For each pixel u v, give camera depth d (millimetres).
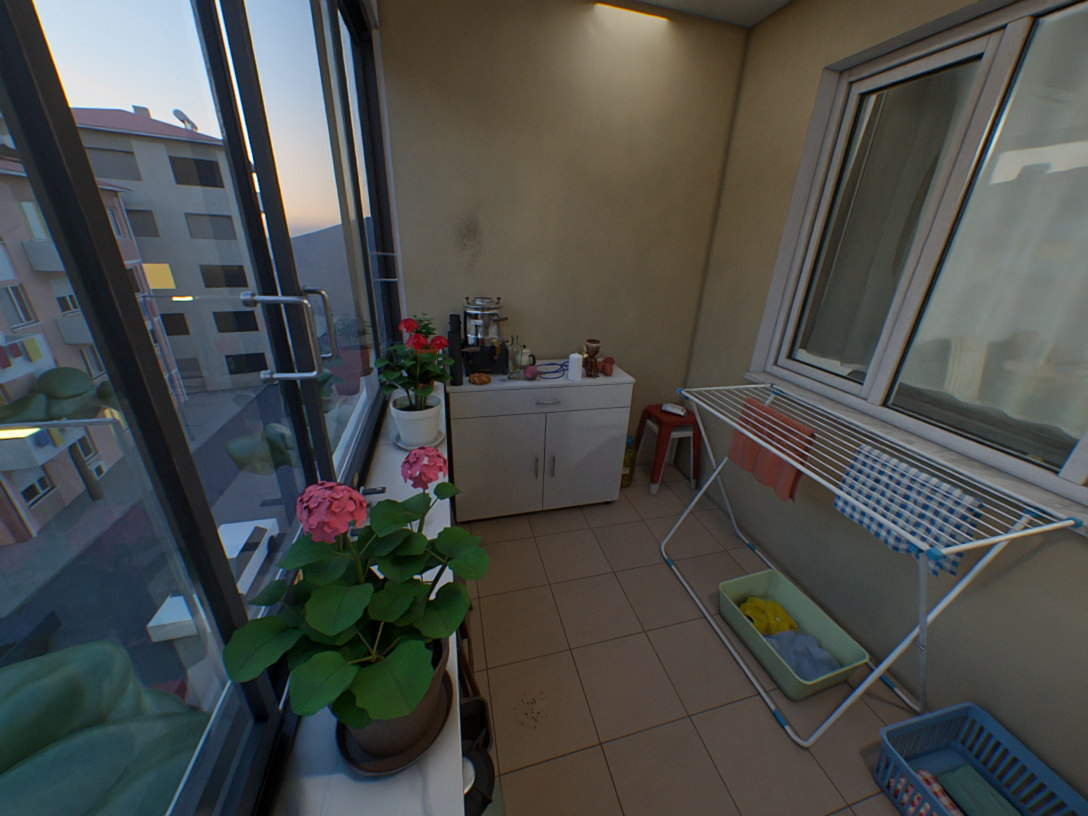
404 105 1775
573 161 2047
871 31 1485
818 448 1803
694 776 1229
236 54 510
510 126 1914
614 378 2150
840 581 1739
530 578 1914
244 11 507
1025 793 1173
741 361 2238
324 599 368
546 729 1328
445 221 1992
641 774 1227
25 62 227
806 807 1174
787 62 1837
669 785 1206
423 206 1942
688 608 1799
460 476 2071
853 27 1546
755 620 1685
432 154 1872
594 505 2468
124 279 287
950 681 1368
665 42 1957
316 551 382
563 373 2166
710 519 2396
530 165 2000
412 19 1673
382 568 424
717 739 1325
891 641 1548
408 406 1214
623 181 2151
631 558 2068
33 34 231
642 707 1406
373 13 1535
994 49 1248
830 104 1744
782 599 1805
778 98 1896
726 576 1986
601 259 2280
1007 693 1226
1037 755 1170
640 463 2939
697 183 2264
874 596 1601
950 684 1368
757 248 2076
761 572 1822
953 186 1352
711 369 2494
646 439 2869
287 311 635
